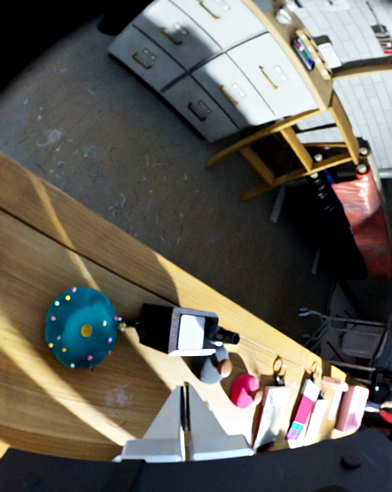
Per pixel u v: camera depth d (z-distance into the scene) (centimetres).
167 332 24.2
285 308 237.4
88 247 21.8
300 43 65.3
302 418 65.9
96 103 77.9
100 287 23.5
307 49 71.5
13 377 16.1
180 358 33.2
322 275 299.6
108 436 24.9
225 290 171.9
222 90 88.4
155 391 30.3
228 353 40.9
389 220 192.9
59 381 20.3
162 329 24.7
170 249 133.2
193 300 34.1
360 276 262.9
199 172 140.1
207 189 147.4
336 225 194.7
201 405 11.5
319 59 75.6
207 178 145.9
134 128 99.7
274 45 62.1
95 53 61.5
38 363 18.4
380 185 160.1
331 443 7.4
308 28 71.9
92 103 76.3
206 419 10.2
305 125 147.6
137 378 28.1
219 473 6.1
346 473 6.0
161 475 5.8
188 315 24.9
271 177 154.9
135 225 114.0
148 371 29.3
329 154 167.6
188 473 6.0
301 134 156.8
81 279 21.7
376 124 125.8
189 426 11.2
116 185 101.2
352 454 6.5
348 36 70.0
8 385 15.6
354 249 223.4
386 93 99.6
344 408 97.0
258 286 200.8
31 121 55.4
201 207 146.1
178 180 129.4
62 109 65.3
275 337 51.7
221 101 98.4
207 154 142.1
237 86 87.7
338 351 379.9
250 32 56.7
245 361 44.6
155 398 30.3
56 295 19.7
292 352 58.3
